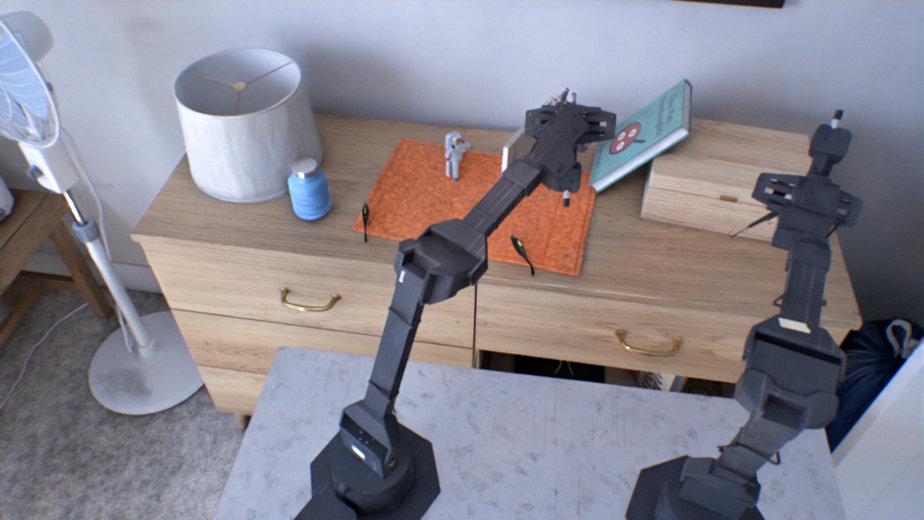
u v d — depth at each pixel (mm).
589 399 1257
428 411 1238
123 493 1896
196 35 1639
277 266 1413
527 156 1022
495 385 1276
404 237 1395
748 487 954
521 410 1241
